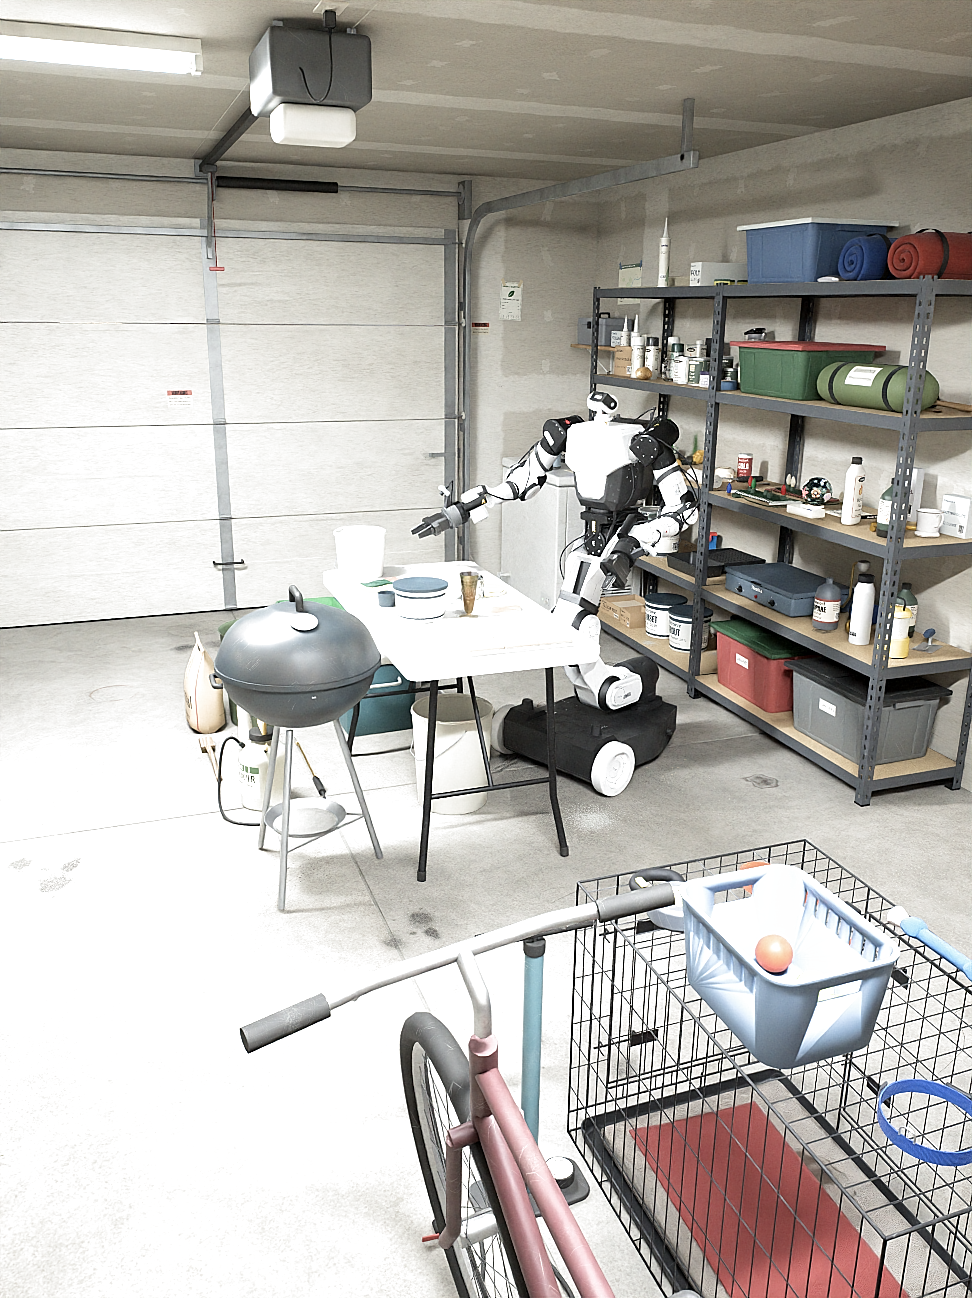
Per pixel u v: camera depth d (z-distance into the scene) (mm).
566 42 3026
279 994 2760
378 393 6173
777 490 4632
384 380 6164
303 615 3023
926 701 3941
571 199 6305
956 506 3750
